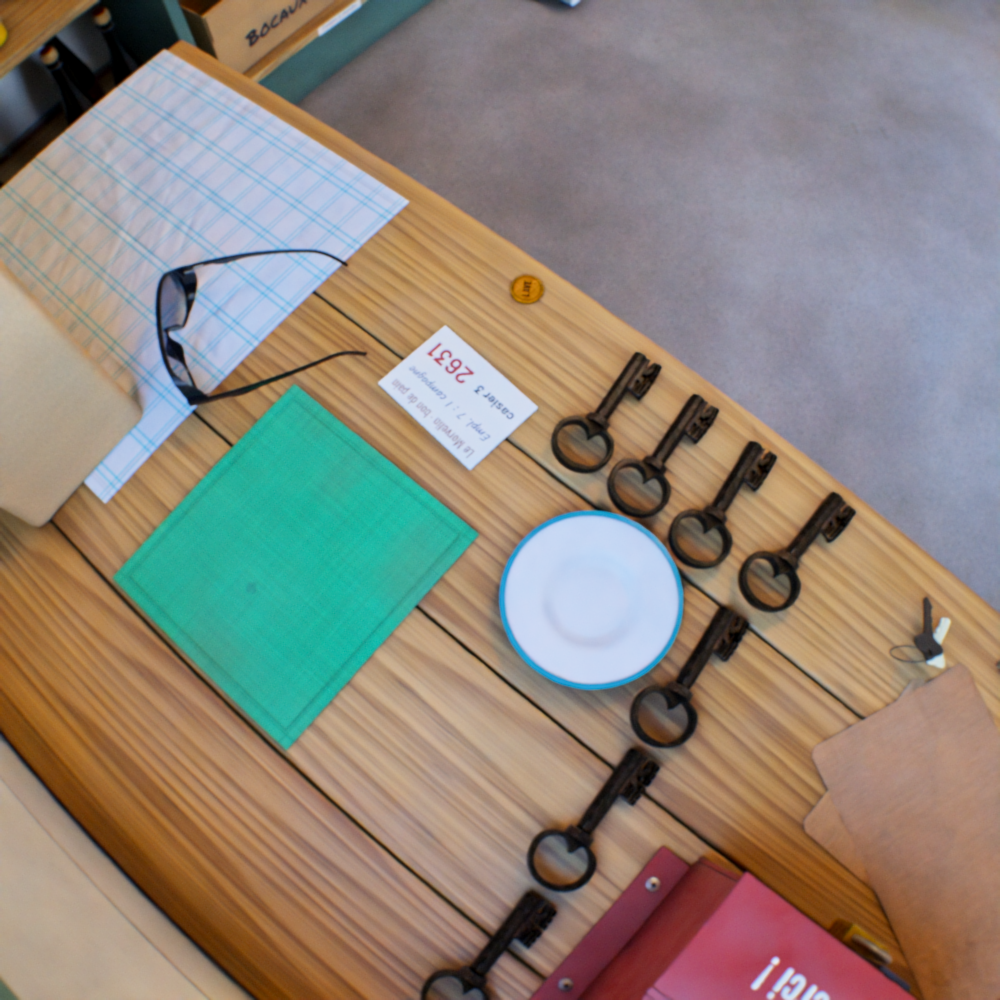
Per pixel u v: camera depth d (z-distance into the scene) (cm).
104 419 59.7
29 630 58.9
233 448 62.7
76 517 61.5
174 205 69.8
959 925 51.4
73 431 57.4
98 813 55.0
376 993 51.5
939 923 51.6
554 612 58.4
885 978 40.0
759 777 55.4
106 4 148.4
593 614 58.4
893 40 191.0
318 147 71.2
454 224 68.5
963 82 187.0
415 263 67.4
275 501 61.4
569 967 51.5
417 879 53.9
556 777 55.7
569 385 64.0
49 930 40.2
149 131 72.6
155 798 55.4
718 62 187.2
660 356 64.6
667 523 60.7
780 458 62.1
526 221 173.0
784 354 163.3
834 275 168.8
